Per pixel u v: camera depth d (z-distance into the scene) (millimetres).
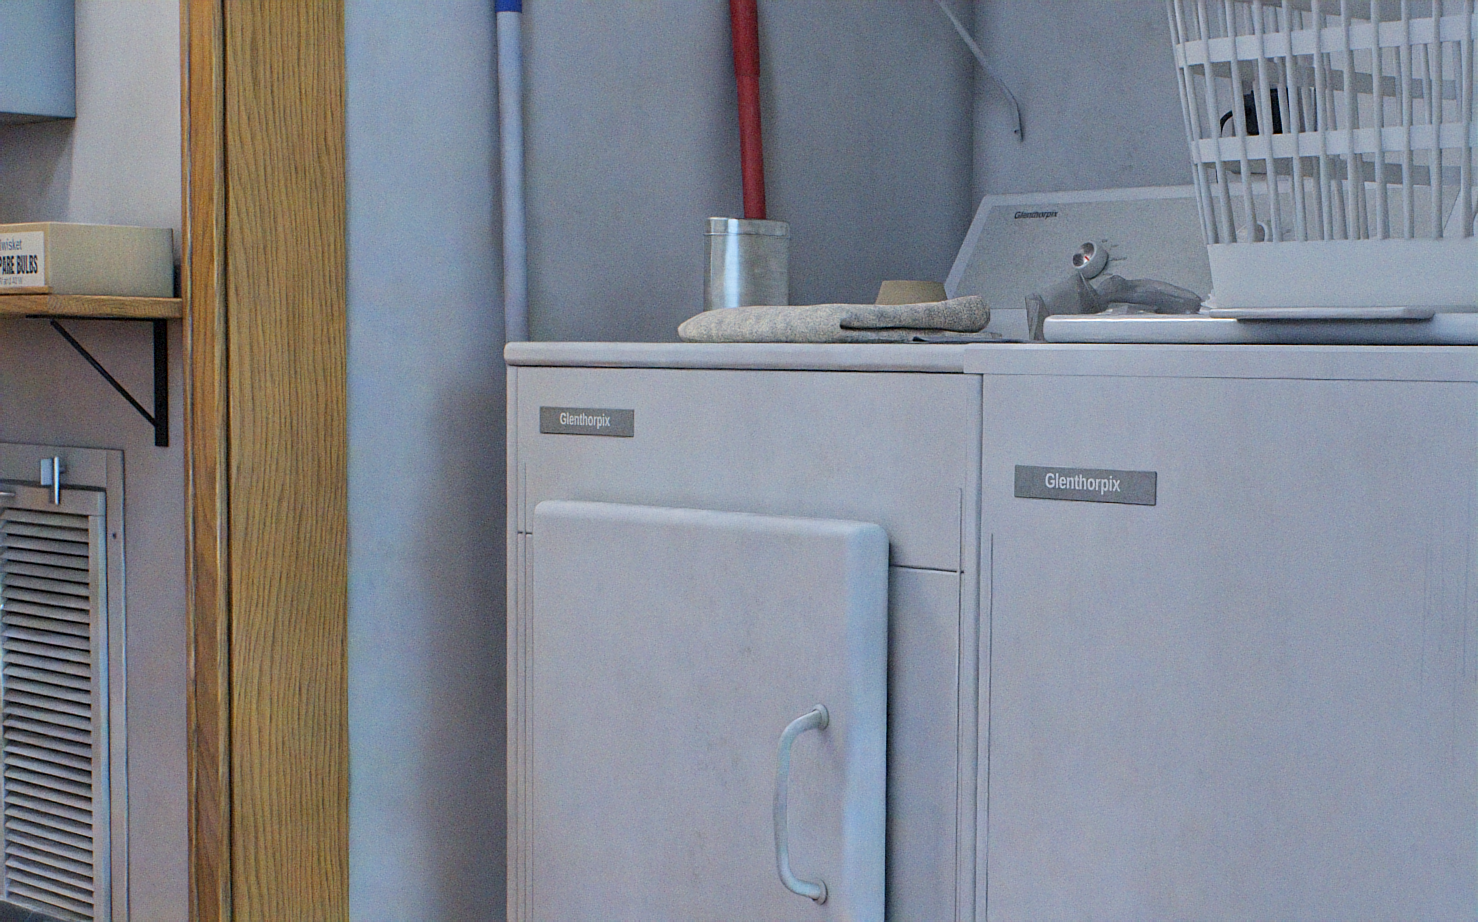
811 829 2477
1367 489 2024
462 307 3054
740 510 2600
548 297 3119
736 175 3263
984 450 2304
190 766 2935
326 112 2916
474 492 3080
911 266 3433
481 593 3095
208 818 2924
